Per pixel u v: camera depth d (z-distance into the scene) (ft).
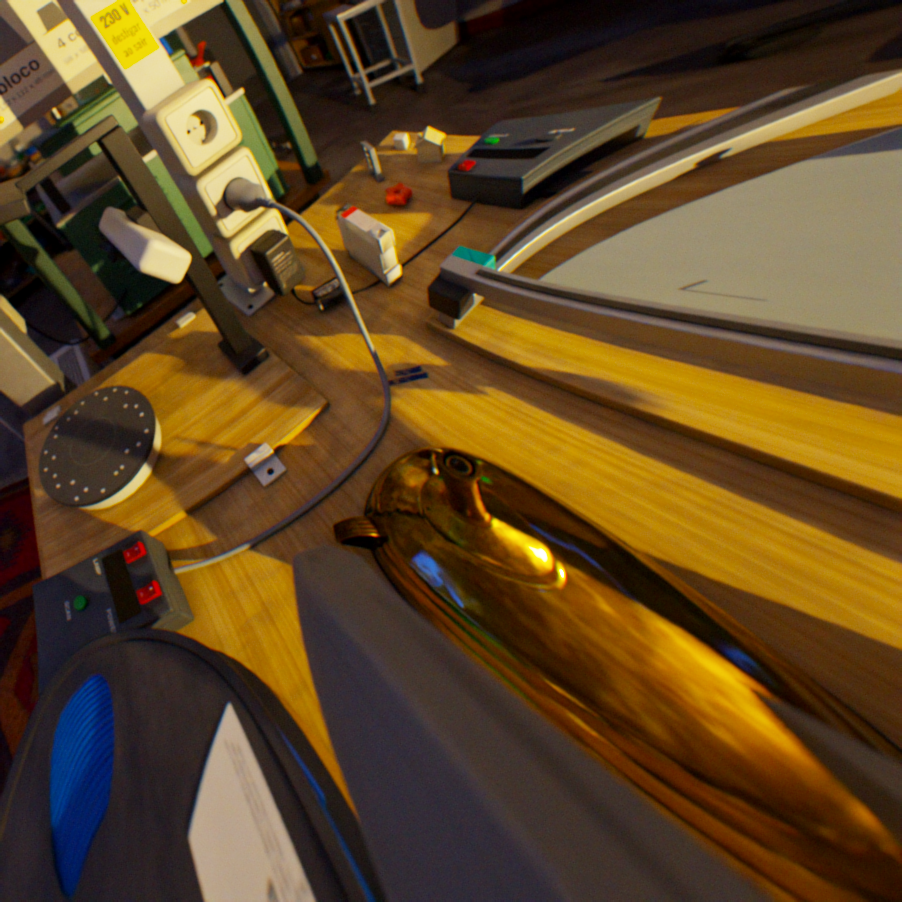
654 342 0.649
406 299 1.226
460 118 5.126
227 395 1.403
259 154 2.424
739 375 0.696
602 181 0.989
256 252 1.449
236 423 1.278
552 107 4.222
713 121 1.011
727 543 0.613
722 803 0.478
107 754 0.490
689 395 0.690
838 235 0.794
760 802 0.472
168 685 0.494
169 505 1.159
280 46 11.818
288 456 1.090
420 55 6.818
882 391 0.572
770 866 0.480
